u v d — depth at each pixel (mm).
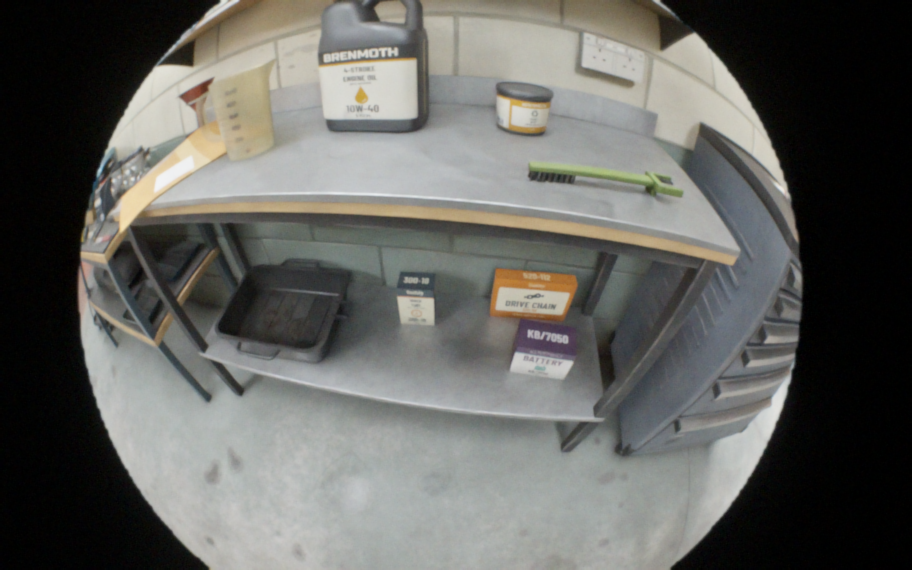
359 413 1122
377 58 448
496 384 880
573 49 549
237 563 620
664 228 363
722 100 475
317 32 579
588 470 952
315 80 678
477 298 1095
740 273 446
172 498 726
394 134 544
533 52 577
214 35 523
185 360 1219
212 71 627
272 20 535
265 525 786
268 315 1032
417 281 935
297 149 520
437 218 411
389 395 857
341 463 988
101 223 648
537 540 795
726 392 494
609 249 435
